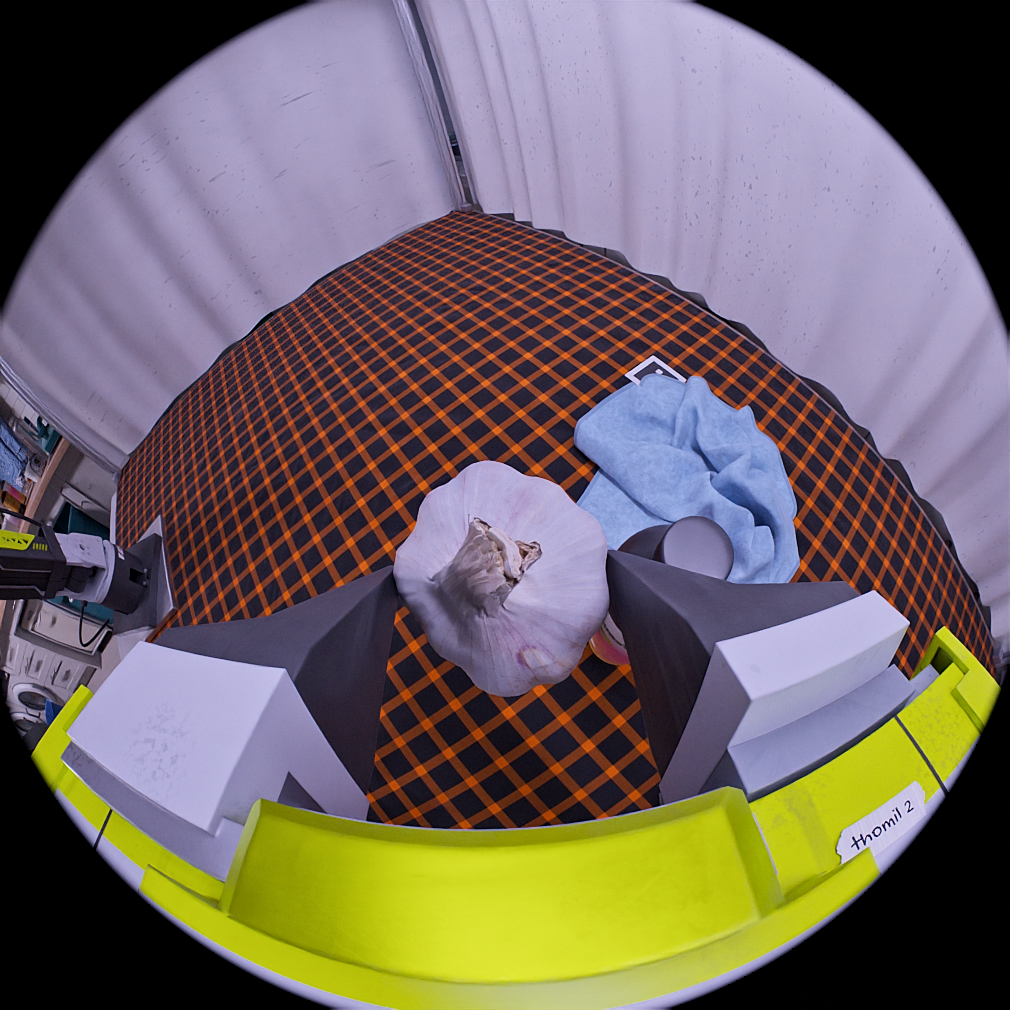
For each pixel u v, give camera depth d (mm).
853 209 161
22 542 150
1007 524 118
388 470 403
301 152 416
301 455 439
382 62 323
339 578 358
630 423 369
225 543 404
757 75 114
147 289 403
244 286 567
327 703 53
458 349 468
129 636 356
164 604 368
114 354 427
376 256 654
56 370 313
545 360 435
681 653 54
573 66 253
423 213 680
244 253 507
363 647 73
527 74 307
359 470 411
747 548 259
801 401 356
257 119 305
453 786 258
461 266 568
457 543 84
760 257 323
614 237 511
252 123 307
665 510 310
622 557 95
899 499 277
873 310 228
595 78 260
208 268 476
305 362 526
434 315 512
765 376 379
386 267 618
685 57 150
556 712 276
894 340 216
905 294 172
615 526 333
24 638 672
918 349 193
